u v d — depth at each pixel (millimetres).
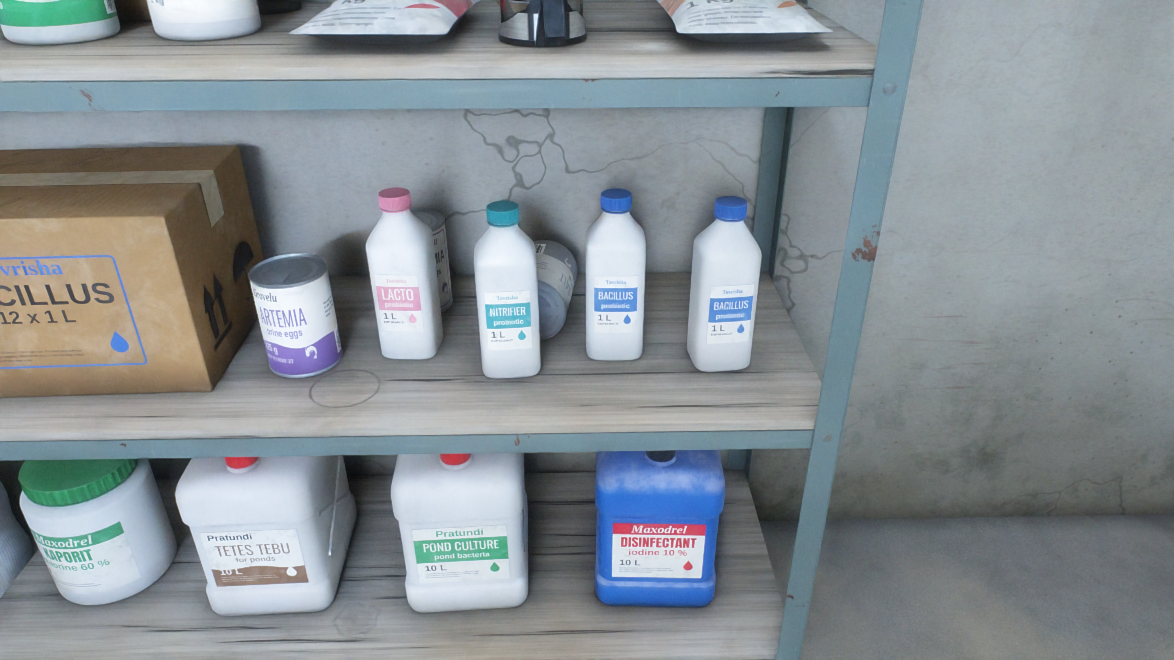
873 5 1153
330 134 1225
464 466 1149
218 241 1067
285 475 1140
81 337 988
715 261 996
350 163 1248
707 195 1288
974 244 1342
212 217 1048
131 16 977
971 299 1394
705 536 1190
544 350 1128
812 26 821
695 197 1289
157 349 1003
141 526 1259
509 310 1012
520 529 1203
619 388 1047
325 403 1017
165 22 862
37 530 1196
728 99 788
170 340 998
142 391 1032
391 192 1025
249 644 1207
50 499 1171
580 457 1542
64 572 1231
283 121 1213
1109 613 1434
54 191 988
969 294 1389
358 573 1328
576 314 1218
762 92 786
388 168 1253
